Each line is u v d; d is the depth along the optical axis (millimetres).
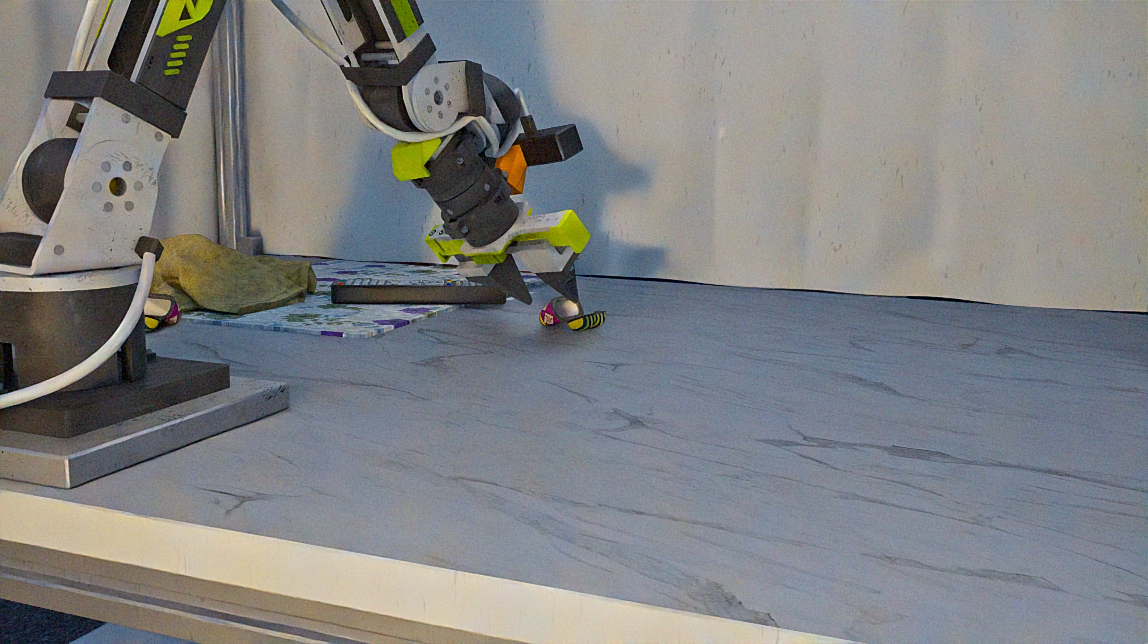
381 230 1609
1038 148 1262
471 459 637
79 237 645
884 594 458
